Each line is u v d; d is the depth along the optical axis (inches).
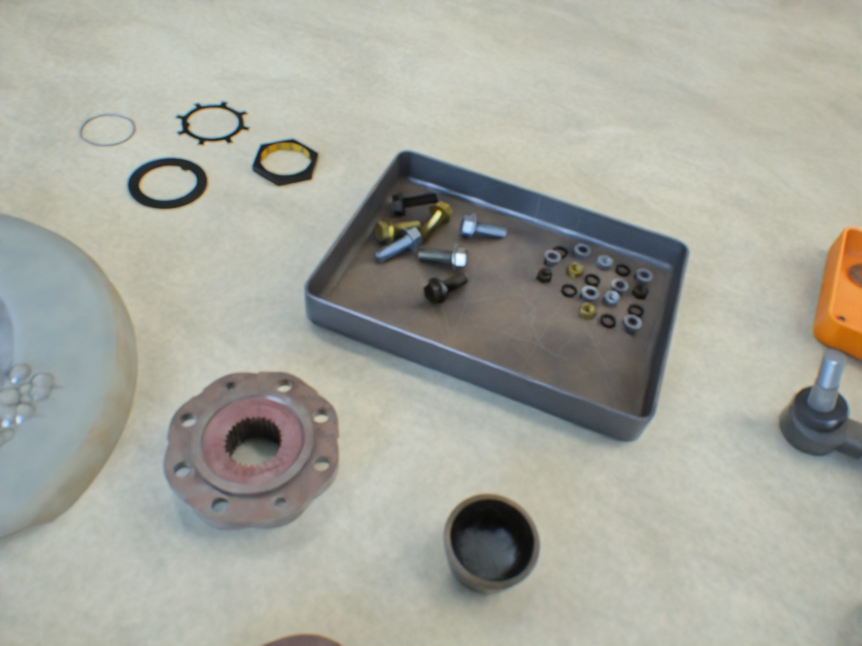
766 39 34.73
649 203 25.84
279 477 16.24
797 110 30.93
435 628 15.74
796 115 30.67
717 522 18.11
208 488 16.06
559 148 27.34
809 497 18.86
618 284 22.67
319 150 25.70
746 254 24.66
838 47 35.02
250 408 17.39
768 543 17.89
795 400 19.28
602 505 18.06
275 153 25.33
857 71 33.70
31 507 15.65
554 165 26.64
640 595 16.70
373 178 25.05
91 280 19.53
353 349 20.29
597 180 26.35
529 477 18.33
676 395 20.50
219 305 20.76
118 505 16.70
